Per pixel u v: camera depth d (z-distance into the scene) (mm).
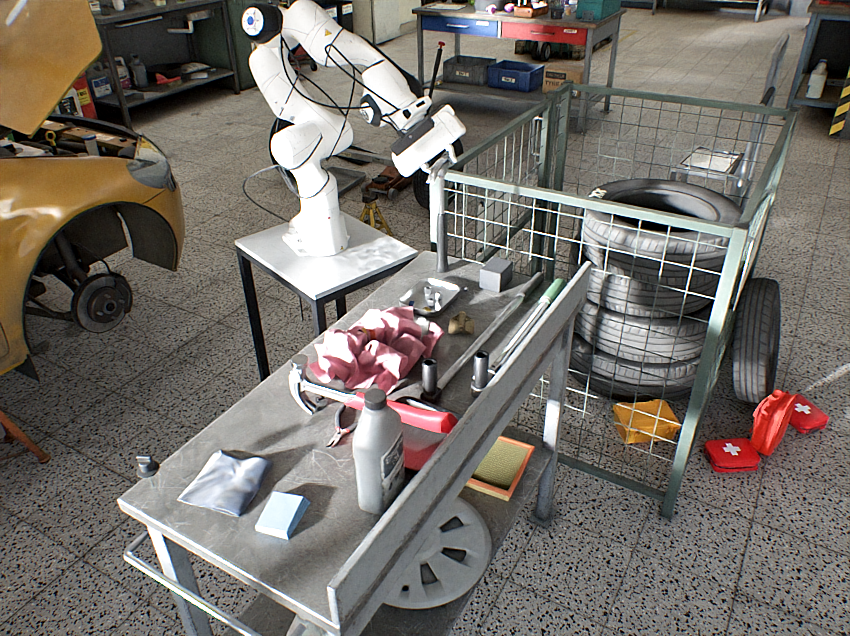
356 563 993
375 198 3877
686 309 2513
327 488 1232
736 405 2689
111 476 2431
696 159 3520
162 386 2857
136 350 3080
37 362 3017
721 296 1766
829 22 6009
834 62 6130
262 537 1143
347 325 1677
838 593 1987
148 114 6174
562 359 1866
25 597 2026
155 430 2630
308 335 3155
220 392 2817
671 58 7618
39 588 2051
